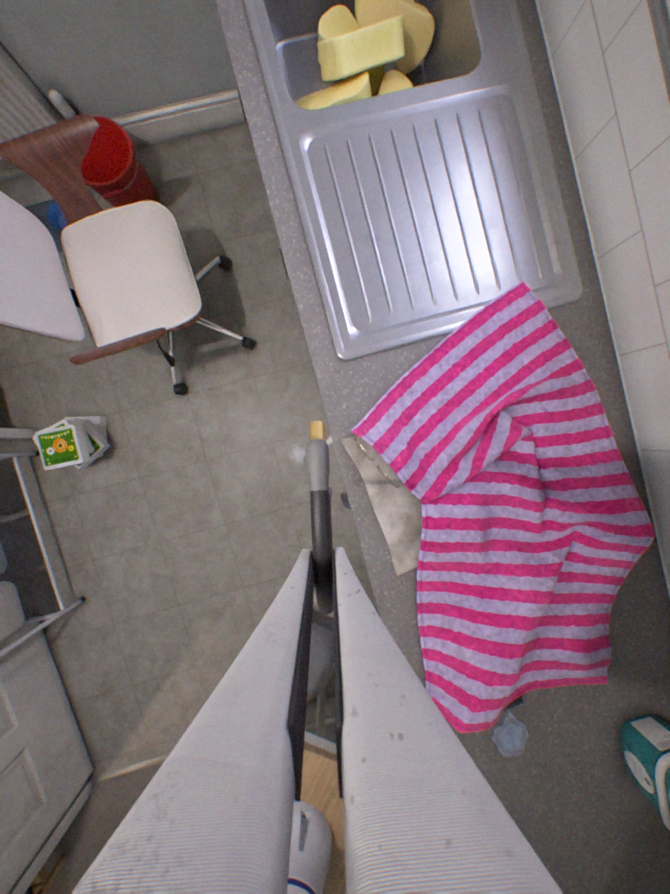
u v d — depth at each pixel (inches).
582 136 22.63
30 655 55.10
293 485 59.58
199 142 56.60
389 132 23.24
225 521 59.31
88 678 59.35
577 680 25.02
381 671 2.69
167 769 2.02
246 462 59.06
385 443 22.31
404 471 22.38
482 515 23.15
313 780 27.34
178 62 46.57
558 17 22.02
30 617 58.49
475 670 21.97
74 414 57.47
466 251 23.77
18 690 51.81
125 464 58.17
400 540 24.20
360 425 23.06
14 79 41.20
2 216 33.41
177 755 2.10
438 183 23.52
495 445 23.26
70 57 42.93
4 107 43.72
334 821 27.56
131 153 46.91
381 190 23.37
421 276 23.73
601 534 22.44
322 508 4.62
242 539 59.56
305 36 29.27
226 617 59.99
